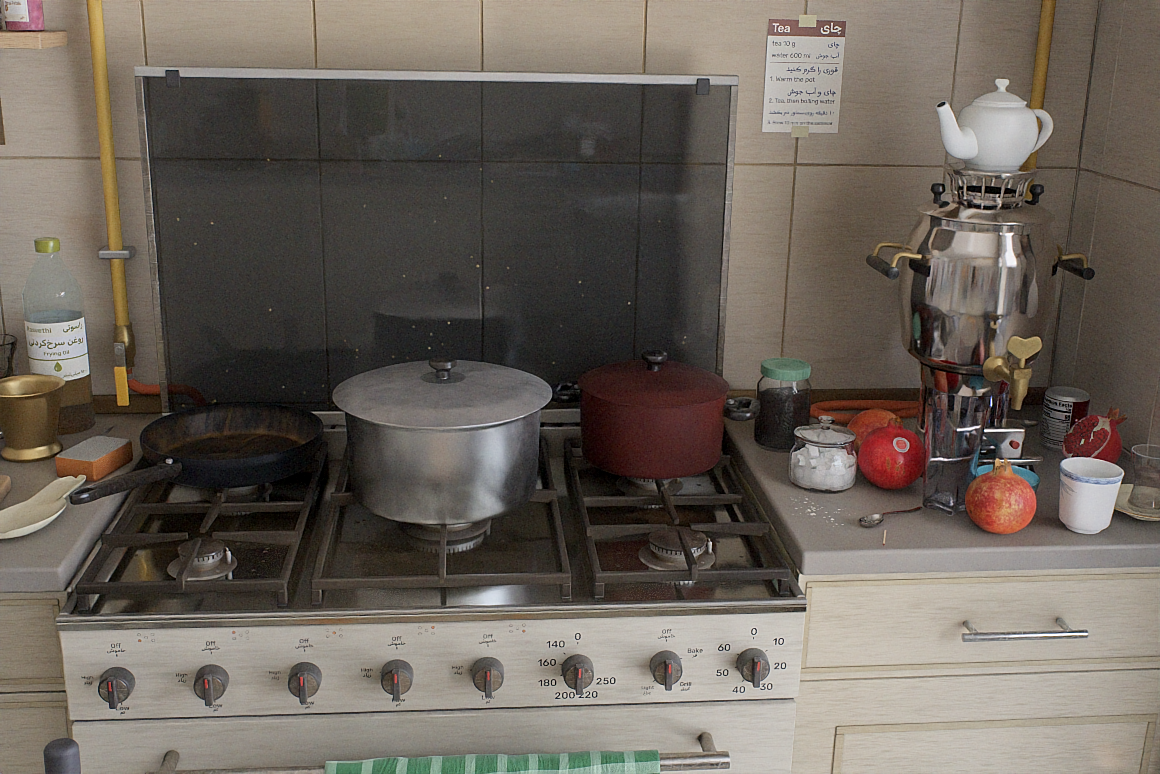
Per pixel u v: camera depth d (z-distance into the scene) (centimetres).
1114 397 197.5
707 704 158.3
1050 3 196.0
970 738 170.6
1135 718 172.1
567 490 189.3
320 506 181.2
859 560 158.8
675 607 153.5
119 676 146.8
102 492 158.3
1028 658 167.7
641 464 180.3
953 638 165.7
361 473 165.9
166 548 166.3
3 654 153.2
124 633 147.7
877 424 182.9
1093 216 203.7
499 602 153.6
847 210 206.9
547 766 150.9
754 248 207.3
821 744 168.5
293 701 152.5
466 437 159.9
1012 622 165.8
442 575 152.2
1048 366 218.7
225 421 194.9
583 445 187.4
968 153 174.7
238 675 150.8
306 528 173.6
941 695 168.1
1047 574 164.2
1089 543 162.2
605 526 165.2
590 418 183.4
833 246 208.5
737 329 211.1
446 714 154.7
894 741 169.5
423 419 158.3
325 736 153.8
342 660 151.5
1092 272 180.2
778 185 204.5
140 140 183.9
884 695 167.2
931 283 177.3
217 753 153.1
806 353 213.6
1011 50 201.7
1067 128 206.4
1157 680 170.8
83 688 149.3
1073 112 205.7
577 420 203.3
